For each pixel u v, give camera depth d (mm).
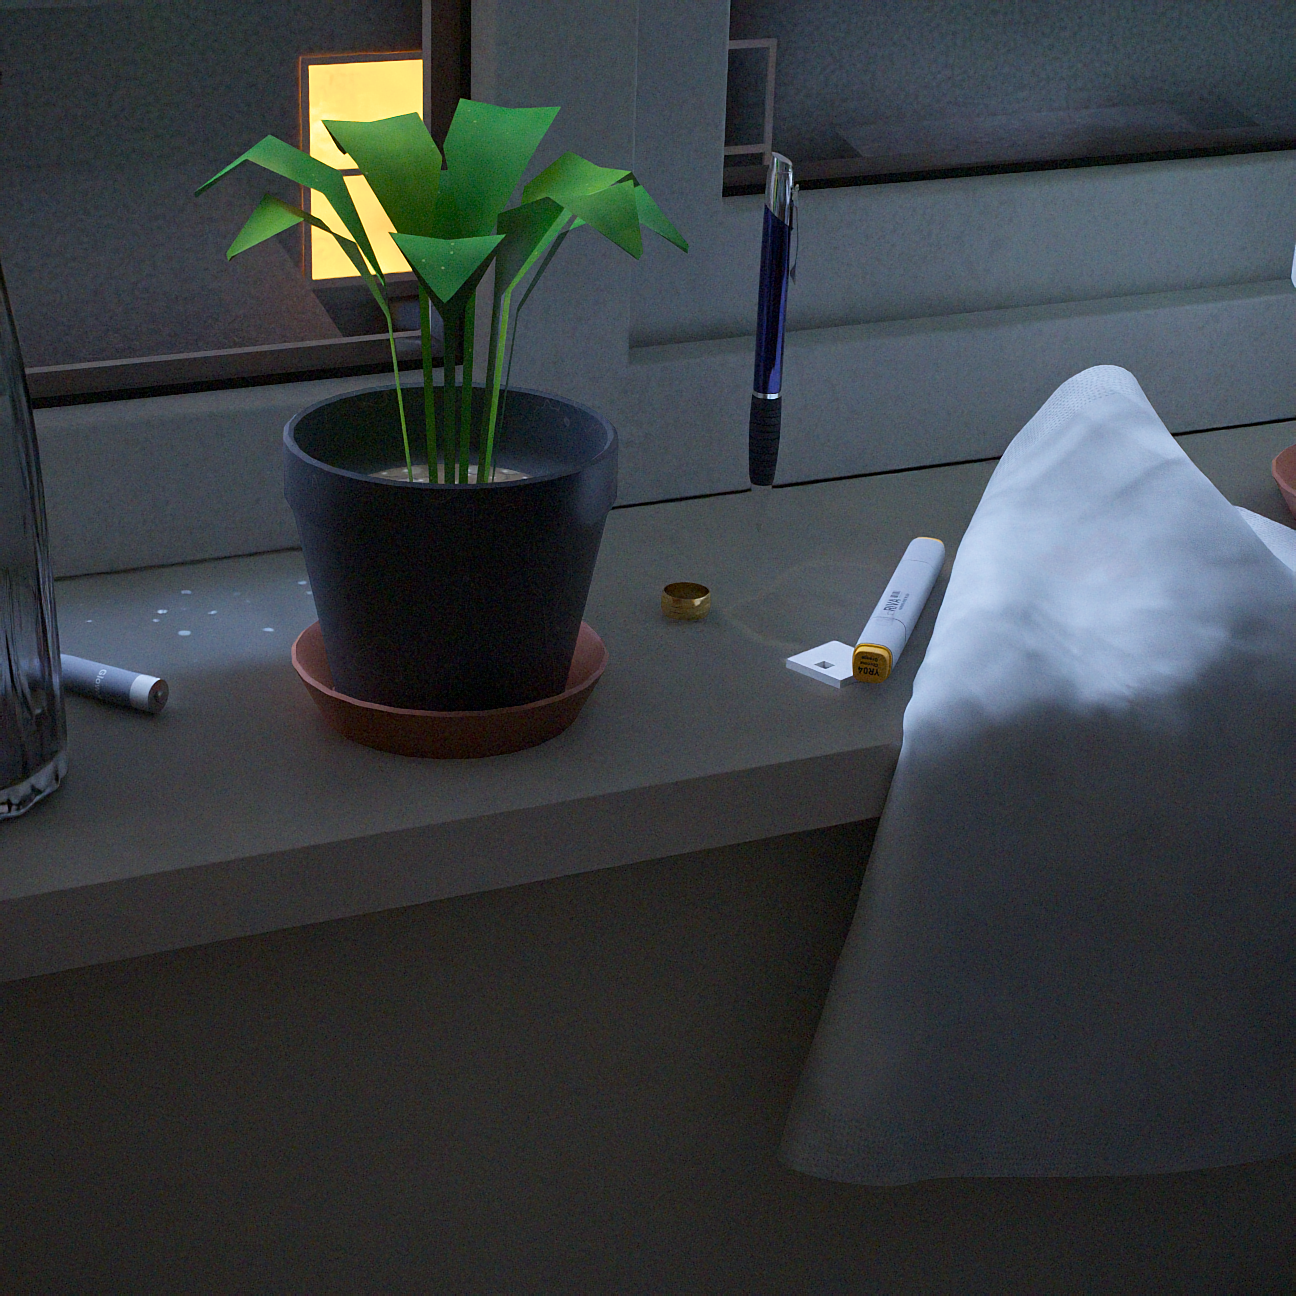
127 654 884
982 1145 899
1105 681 876
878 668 864
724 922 882
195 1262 842
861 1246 960
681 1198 917
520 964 853
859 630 922
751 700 866
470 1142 870
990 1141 902
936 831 842
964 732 848
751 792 824
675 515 1021
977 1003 874
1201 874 895
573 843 802
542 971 858
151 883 747
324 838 768
